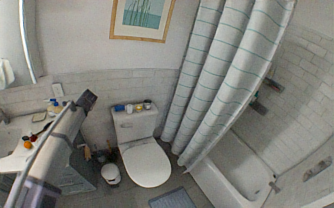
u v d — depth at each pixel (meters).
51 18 0.377
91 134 1.071
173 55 0.982
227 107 0.697
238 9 0.461
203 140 0.891
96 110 0.939
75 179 0.627
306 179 0.454
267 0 0.298
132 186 1.114
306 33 0.565
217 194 0.965
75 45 0.562
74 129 0.331
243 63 0.506
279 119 0.985
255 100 1.224
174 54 0.980
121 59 0.790
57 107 0.580
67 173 0.543
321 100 0.578
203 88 0.789
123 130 1.007
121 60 0.795
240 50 0.499
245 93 0.647
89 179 0.768
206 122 0.794
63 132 0.280
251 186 1.080
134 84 0.977
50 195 0.150
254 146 1.269
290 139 0.871
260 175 1.074
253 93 0.544
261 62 0.521
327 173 0.292
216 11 0.612
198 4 0.700
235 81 0.570
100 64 0.732
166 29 0.774
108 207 0.844
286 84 0.880
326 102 0.534
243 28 0.544
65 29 0.467
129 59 0.821
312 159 0.570
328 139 0.502
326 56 0.463
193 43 0.775
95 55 0.674
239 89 0.618
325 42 0.432
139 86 1.016
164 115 1.464
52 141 0.236
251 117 1.293
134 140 1.212
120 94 0.969
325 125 0.544
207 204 1.061
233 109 0.732
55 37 0.459
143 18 0.656
